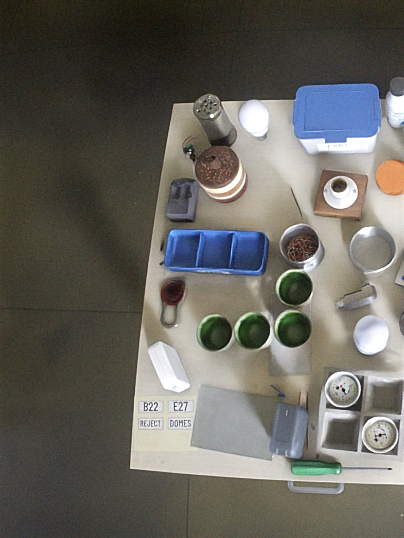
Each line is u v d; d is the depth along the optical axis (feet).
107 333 6.124
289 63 6.928
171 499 5.705
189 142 3.915
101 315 6.173
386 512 5.694
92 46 7.058
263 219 3.774
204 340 3.465
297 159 3.876
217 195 3.677
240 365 3.547
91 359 6.053
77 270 6.299
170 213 3.661
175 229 3.656
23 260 6.332
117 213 6.464
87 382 5.992
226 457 3.412
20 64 7.023
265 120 3.649
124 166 6.609
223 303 3.640
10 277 6.281
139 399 3.491
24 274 6.290
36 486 5.704
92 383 5.990
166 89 6.860
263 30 7.058
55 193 6.536
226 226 3.763
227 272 3.630
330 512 5.692
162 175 3.856
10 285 6.258
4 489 5.685
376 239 3.726
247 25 7.082
